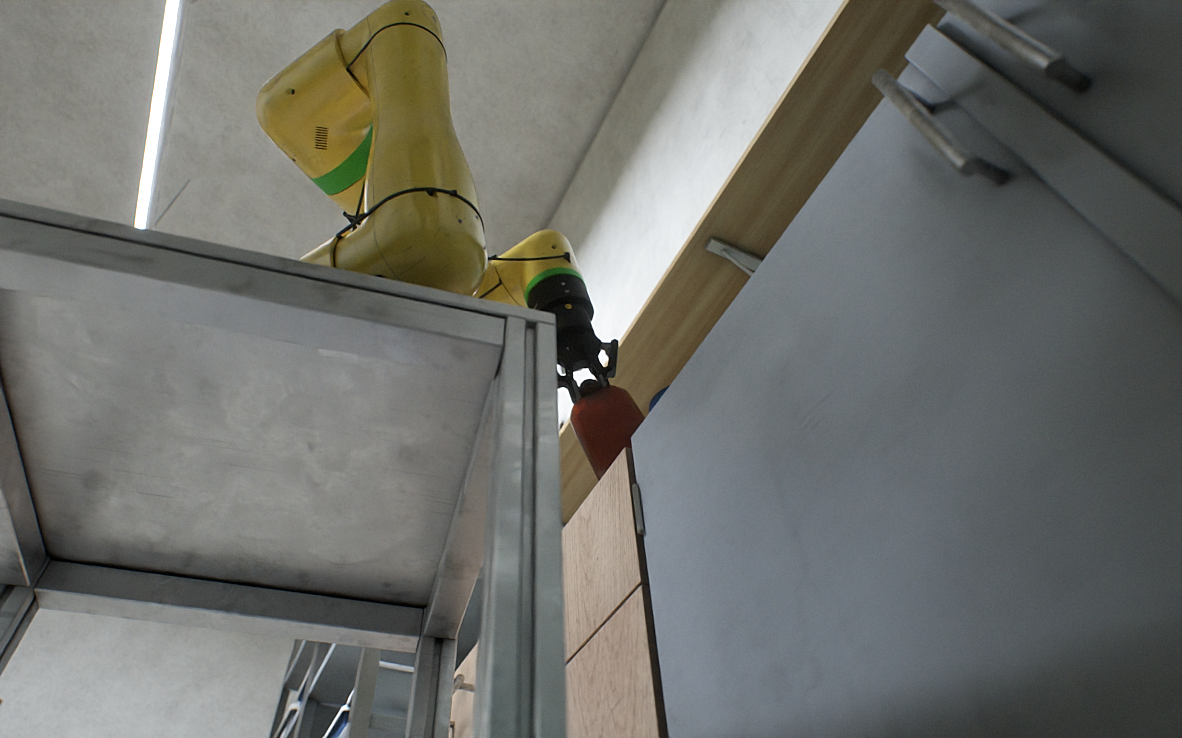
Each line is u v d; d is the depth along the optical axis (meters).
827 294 0.586
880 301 0.526
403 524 0.761
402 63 0.912
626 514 0.787
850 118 1.236
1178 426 0.319
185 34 2.405
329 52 0.995
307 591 0.830
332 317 0.548
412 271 0.736
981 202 0.467
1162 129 0.370
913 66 0.577
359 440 0.682
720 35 2.212
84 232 0.539
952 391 0.441
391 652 2.041
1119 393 0.348
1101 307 0.370
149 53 2.934
